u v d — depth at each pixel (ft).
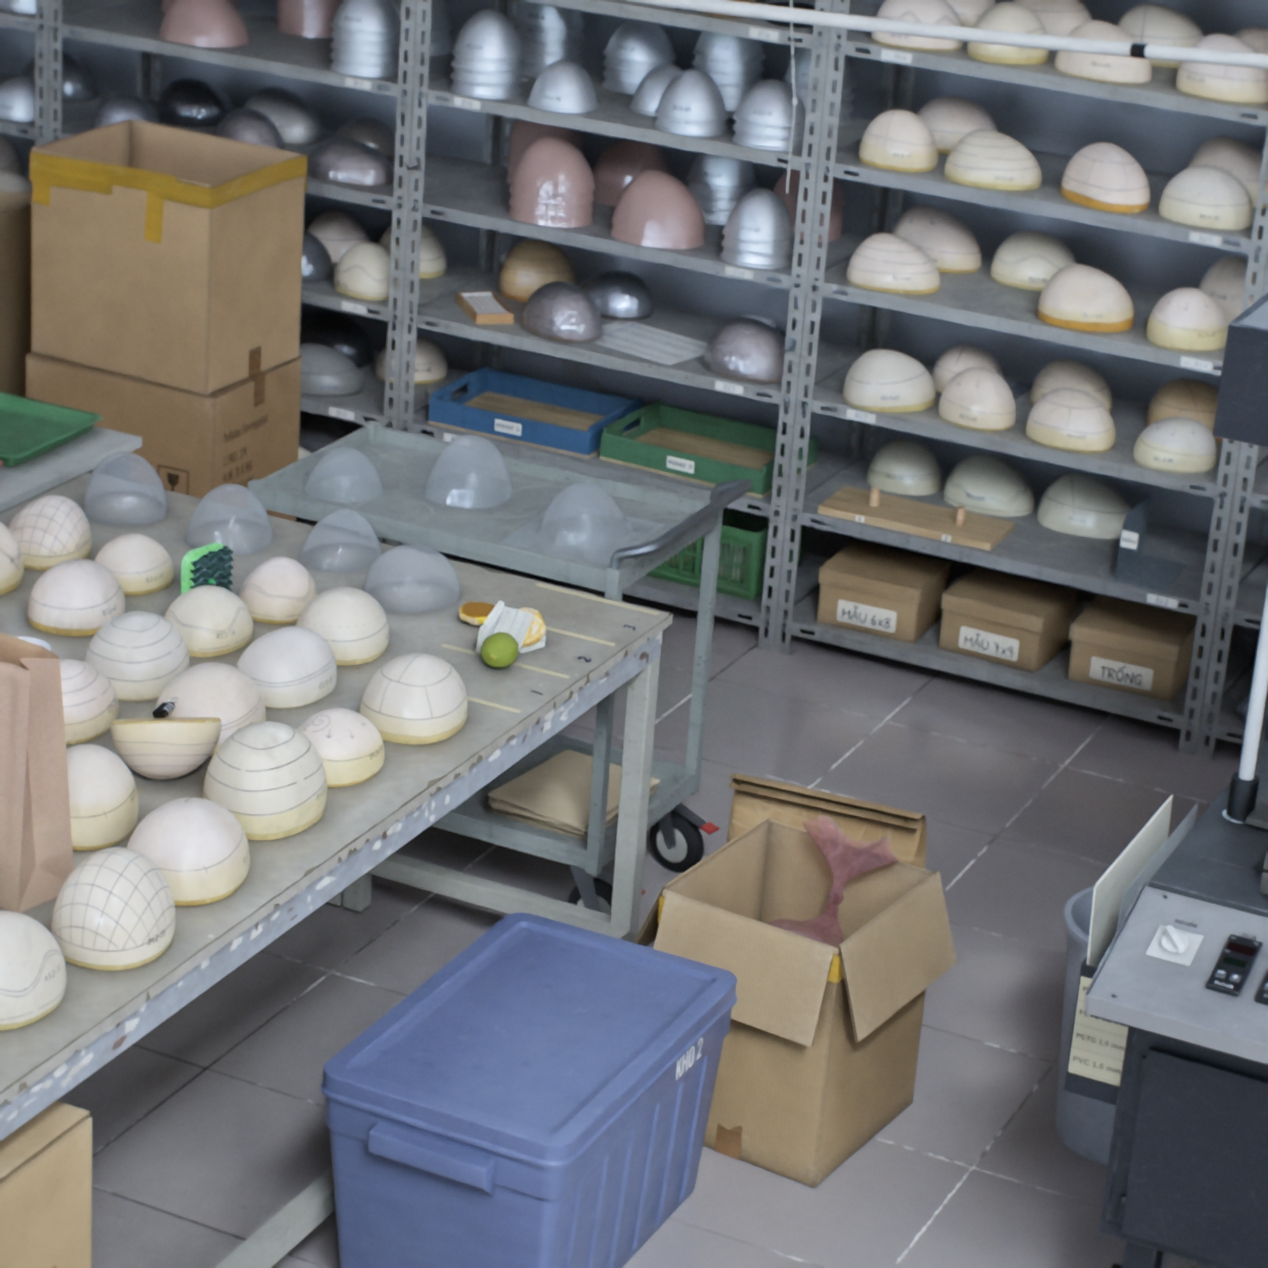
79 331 25.378
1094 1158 18.503
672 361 25.008
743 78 24.977
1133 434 24.131
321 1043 19.174
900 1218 17.831
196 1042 19.082
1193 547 24.596
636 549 19.420
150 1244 17.101
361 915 20.706
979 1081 19.280
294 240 25.559
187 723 16.436
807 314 24.185
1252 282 23.627
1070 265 23.516
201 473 25.270
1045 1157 18.527
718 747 23.486
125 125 26.039
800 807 19.354
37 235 25.284
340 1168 16.479
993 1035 19.809
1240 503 23.155
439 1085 16.304
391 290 25.721
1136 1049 15.696
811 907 18.965
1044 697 24.747
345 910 20.754
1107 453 23.681
